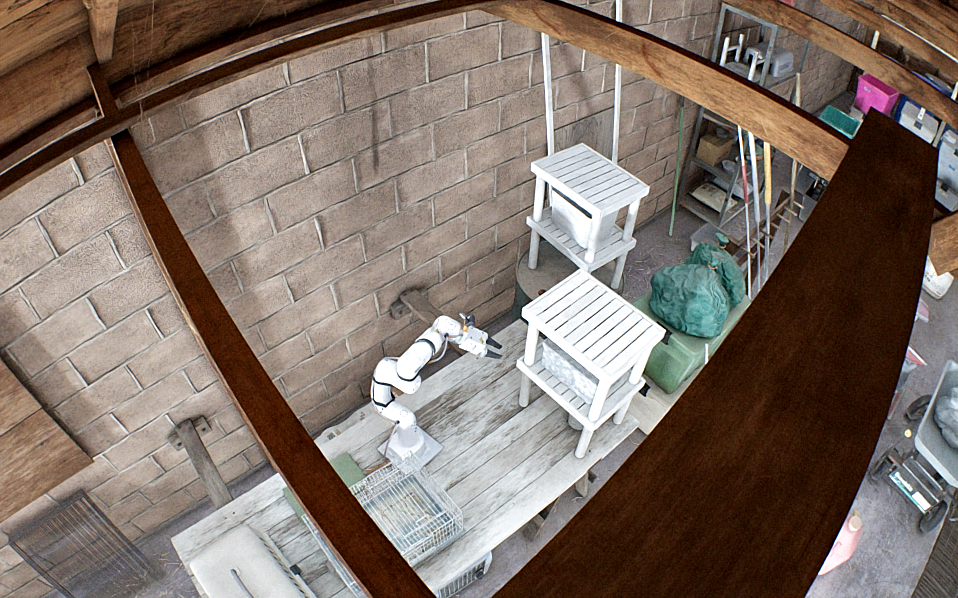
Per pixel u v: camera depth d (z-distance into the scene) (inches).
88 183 59.37
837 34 65.64
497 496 86.01
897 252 27.97
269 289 93.03
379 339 122.36
